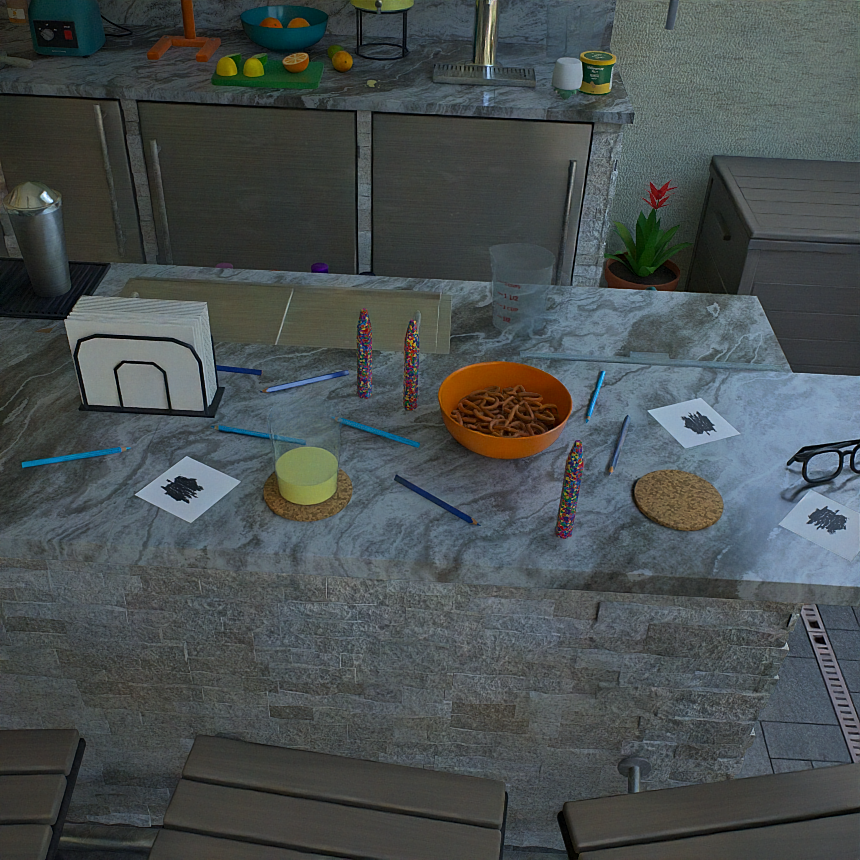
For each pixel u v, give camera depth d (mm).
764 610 1455
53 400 1208
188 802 1126
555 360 1322
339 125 2684
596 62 2654
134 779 1788
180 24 3123
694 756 1673
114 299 1152
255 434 1158
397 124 2674
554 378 1178
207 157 2757
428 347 1599
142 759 1752
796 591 1003
